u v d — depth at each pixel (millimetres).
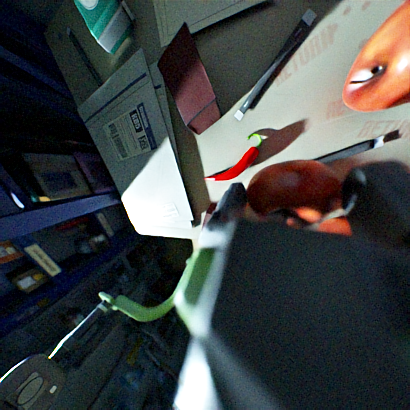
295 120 136
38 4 211
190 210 229
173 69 114
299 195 69
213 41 131
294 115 135
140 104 172
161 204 247
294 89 126
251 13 115
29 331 591
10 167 433
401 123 112
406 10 66
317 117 129
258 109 143
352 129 124
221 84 145
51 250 891
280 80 127
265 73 124
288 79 125
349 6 97
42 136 688
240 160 159
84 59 182
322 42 108
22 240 584
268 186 81
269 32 116
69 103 462
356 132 124
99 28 137
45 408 152
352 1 95
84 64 192
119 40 153
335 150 135
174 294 312
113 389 1219
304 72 119
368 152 127
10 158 395
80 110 215
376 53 79
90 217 922
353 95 100
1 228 156
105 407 1145
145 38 151
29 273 614
